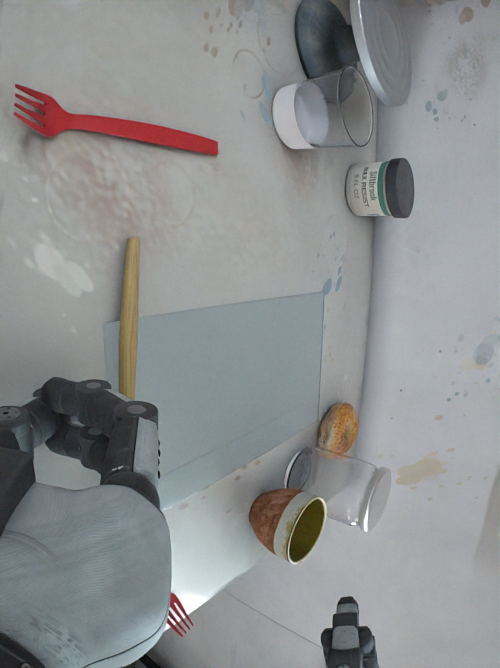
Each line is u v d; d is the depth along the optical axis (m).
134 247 0.297
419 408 0.663
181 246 0.348
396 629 0.711
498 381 0.577
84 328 0.285
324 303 0.563
